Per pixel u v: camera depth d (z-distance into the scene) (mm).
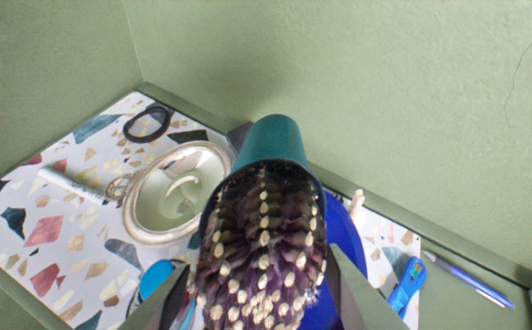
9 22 358
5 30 357
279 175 175
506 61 290
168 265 236
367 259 386
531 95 297
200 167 451
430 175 405
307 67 401
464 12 284
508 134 328
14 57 374
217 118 546
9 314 479
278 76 433
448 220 434
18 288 304
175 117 528
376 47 342
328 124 439
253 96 480
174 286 119
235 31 424
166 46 511
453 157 374
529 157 331
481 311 360
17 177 394
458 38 299
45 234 346
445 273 390
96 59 484
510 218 384
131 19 514
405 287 357
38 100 418
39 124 430
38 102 419
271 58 421
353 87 385
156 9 473
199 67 501
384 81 361
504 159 345
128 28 525
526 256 405
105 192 371
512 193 364
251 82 465
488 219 401
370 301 104
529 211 367
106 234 357
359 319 99
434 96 343
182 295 128
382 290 359
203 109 558
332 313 329
